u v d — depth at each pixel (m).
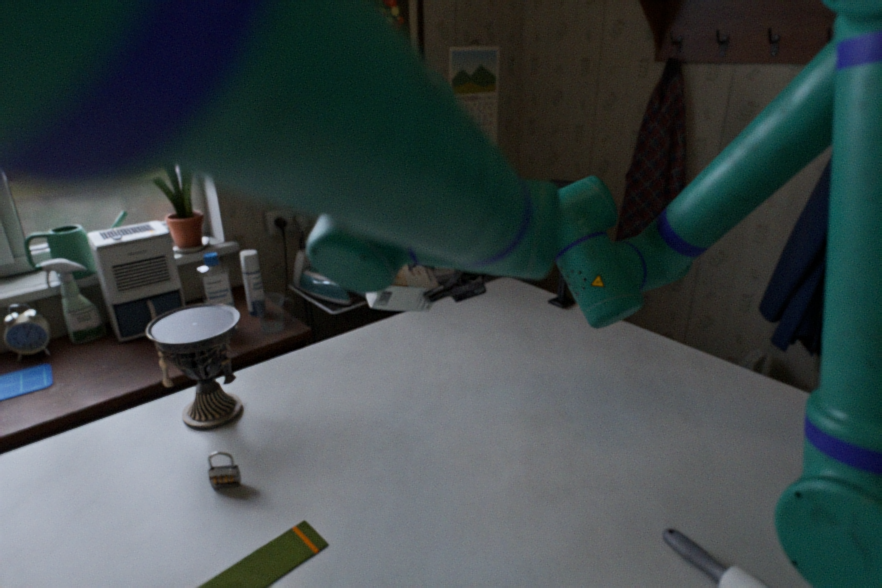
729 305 2.082
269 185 0.200
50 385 1.348
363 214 0.261
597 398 1.237
